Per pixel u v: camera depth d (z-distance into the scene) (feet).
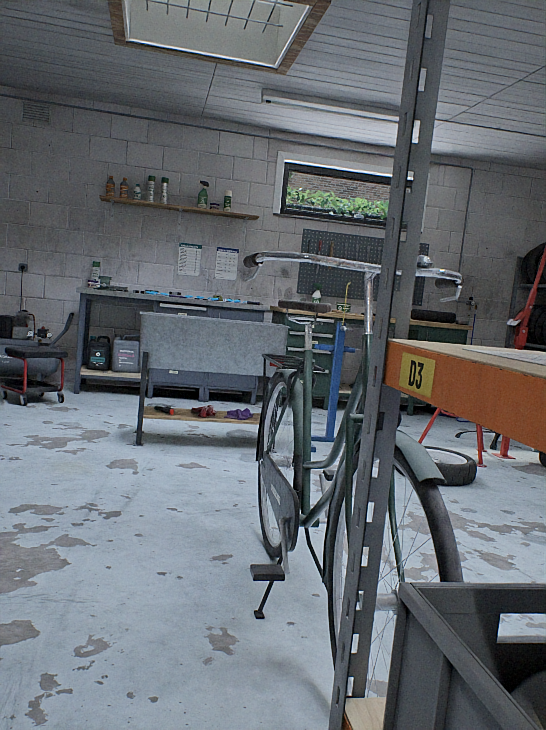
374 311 20.695
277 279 19.932
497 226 21.155
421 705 1.877
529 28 11.067
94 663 5.306
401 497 10.785
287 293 20.052
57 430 13.040
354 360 20.776
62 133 18.182
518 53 12.132
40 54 14.862
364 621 2.293
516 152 19.230
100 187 18.564
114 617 6.049
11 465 10.416
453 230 20.872
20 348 15.374
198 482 10.481
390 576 7.580
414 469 3.802
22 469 10.262
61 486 9.621
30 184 18.188
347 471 4.692
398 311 2.168
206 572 7.190
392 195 2.090
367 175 20.272
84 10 12.164
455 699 1.690
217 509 9.282
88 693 4.922
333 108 16.060
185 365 12.569
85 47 14.097
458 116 16.267
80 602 6.266
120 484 9.984
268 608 6.510
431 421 14.692
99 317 19.041
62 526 8.101
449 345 2.063
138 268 19.080
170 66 14.721
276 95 15.602
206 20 13.463
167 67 14.804
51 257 18.546
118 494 9.510
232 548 7.930
